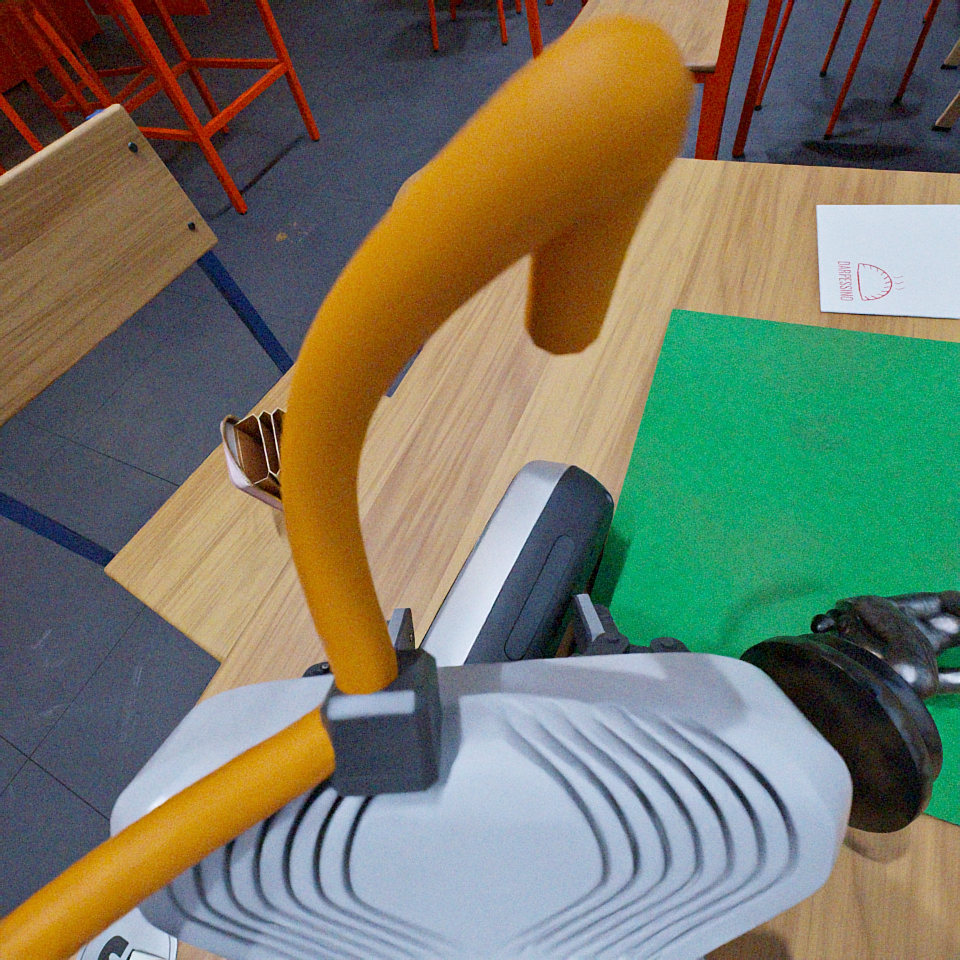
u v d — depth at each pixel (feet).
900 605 0.761
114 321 1.988
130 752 3.340
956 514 0.904
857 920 0.676
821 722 0.660
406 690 0.189
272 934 0.214
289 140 7.435
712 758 0.199
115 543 4.219
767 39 4.690
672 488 1.013
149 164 1.926
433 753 0.192
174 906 0.211
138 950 0.776
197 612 2.083
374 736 0.186
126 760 3.319
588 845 0.199
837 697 0.632
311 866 0.203
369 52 8.619
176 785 0.207
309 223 6.220
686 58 3.759
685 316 1.237
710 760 0.206
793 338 1.153
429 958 0.217
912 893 0.681
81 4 11.003
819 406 1.055
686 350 1.183
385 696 0.188
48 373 1.872
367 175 6.583
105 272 1.917
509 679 0.240
